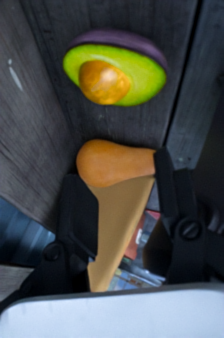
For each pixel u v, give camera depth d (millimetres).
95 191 468
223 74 194
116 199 456
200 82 215
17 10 225
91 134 421
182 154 340
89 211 164
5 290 474
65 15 219
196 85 220
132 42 179
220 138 170
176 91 245
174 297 88
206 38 173
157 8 171
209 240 109
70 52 209
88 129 410
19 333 113
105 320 96
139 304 93
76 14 212
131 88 216
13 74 260
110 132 385
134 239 674
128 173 378
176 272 105
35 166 384
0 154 297
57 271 136
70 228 143
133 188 452
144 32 197
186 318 82
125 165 374
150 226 798
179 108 261
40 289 143
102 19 205
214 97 222
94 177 396
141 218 686
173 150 343
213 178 164
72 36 240
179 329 82
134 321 91
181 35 182
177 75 222
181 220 114
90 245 156
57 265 138
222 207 152
